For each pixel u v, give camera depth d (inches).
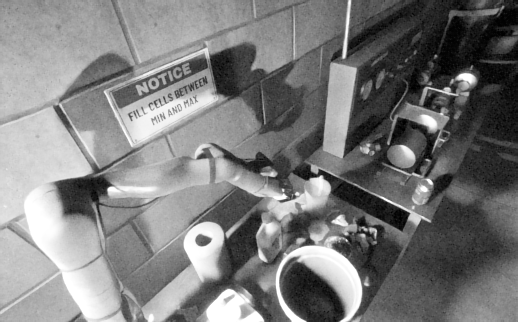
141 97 26.73
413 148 50.46
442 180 52.01
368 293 38.07
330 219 47.97
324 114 58.25
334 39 48.97
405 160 51.47
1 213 22.14
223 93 34.62
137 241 34.09
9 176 21.42
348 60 48.42
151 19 24.62
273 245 40.76
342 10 47.00
